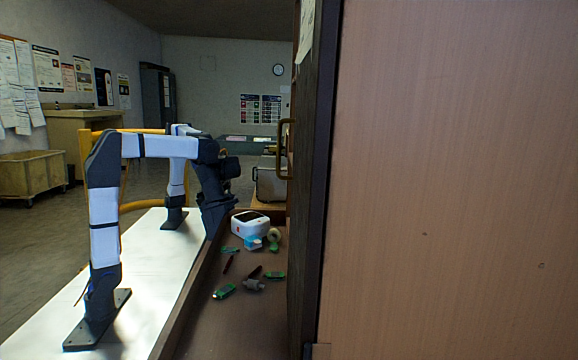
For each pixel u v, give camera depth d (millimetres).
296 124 546
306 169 359
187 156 742
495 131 309
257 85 8332
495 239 342
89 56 4933
